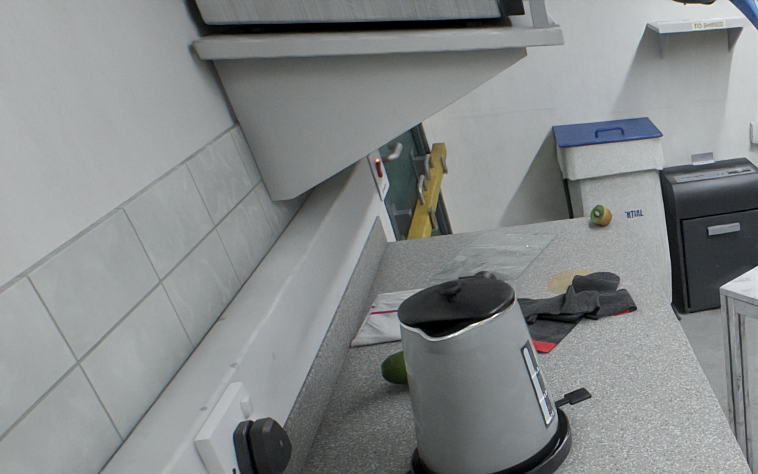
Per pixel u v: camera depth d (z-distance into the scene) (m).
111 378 0.608
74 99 0.654
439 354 0.767
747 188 3.008
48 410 0.537
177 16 0.882
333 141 0.997
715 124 3.148
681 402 0.990
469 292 0.812
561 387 1.039
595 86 2.934
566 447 0.894
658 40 2.934
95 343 0.597
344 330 1.167
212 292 0.793
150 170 0.743
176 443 0.598
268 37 0.916
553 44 0.987
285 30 0.983
